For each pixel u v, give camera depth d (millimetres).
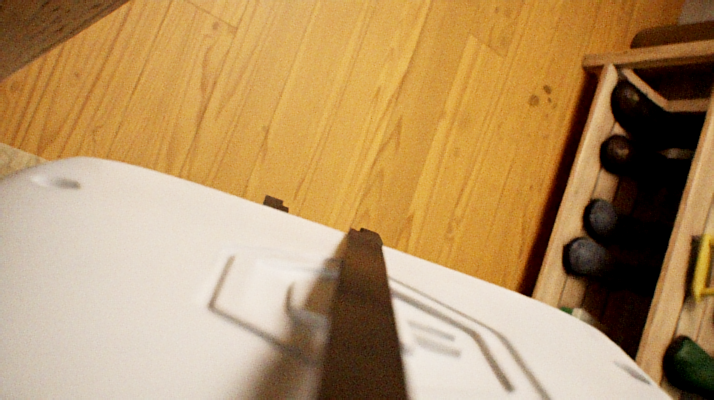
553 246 1812
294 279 76
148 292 59
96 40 1241
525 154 1881
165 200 91
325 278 85
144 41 1288
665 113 1890
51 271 58
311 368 55
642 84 2002
